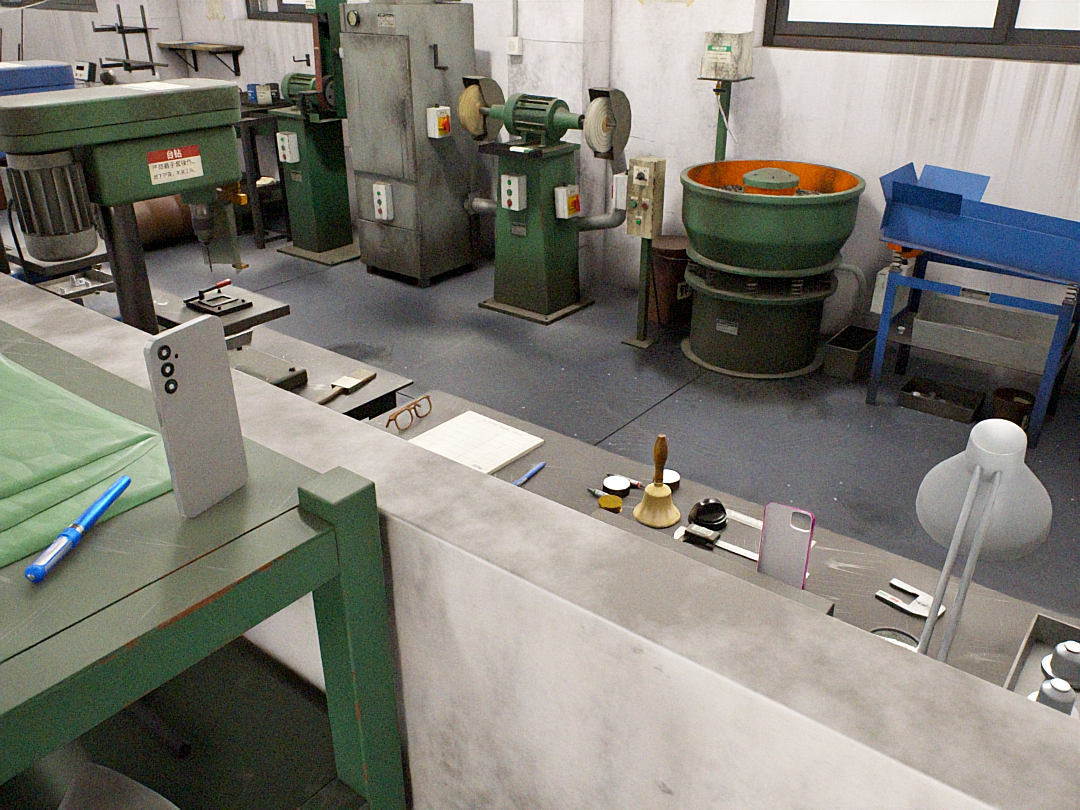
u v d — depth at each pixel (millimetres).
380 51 4692
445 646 876
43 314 1351
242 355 2130
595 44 4581
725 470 3300
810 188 4234
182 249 5892
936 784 577
